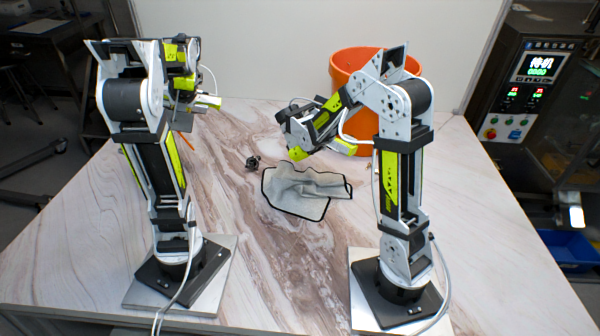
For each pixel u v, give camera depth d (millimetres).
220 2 1093
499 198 899
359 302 636
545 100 1517
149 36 1192
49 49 2067
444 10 1043
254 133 1119
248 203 859
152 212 568
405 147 467
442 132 1154
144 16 1148
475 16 1046
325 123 597
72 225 788
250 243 759
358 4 1056
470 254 752
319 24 1106
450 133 1150
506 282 699
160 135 455
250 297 656
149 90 414
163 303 625
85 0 2446
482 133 1656
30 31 2049
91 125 2247
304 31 1126
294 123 682
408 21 1074
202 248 644
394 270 589
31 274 685
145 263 674
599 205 2051
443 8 1040
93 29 2441
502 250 763
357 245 763
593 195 2121
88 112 2403
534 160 1621
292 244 760
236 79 1266
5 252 726
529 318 640
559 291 686
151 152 526
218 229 789
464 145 1094
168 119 729
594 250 1630
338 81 885
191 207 612
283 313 633
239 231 786
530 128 1616
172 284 639
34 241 750
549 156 1678
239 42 1173
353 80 499
